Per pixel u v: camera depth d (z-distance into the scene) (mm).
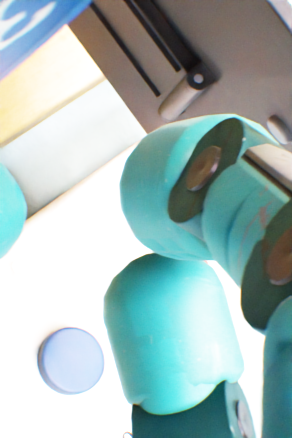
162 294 181
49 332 398
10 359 389
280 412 104
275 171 135
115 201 423
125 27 254
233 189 140
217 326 183
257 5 184
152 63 254
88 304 407
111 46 294
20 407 386
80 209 416
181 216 150
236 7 193
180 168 158
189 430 178
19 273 399
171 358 179
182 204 152
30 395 388
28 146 456
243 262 130
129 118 479
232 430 176
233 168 144
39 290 400
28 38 75
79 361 393
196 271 184
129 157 172
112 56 300
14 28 69
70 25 321
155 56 248
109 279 413
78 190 418
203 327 181
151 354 180
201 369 180
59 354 390
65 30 450
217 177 146
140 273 183
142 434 181
